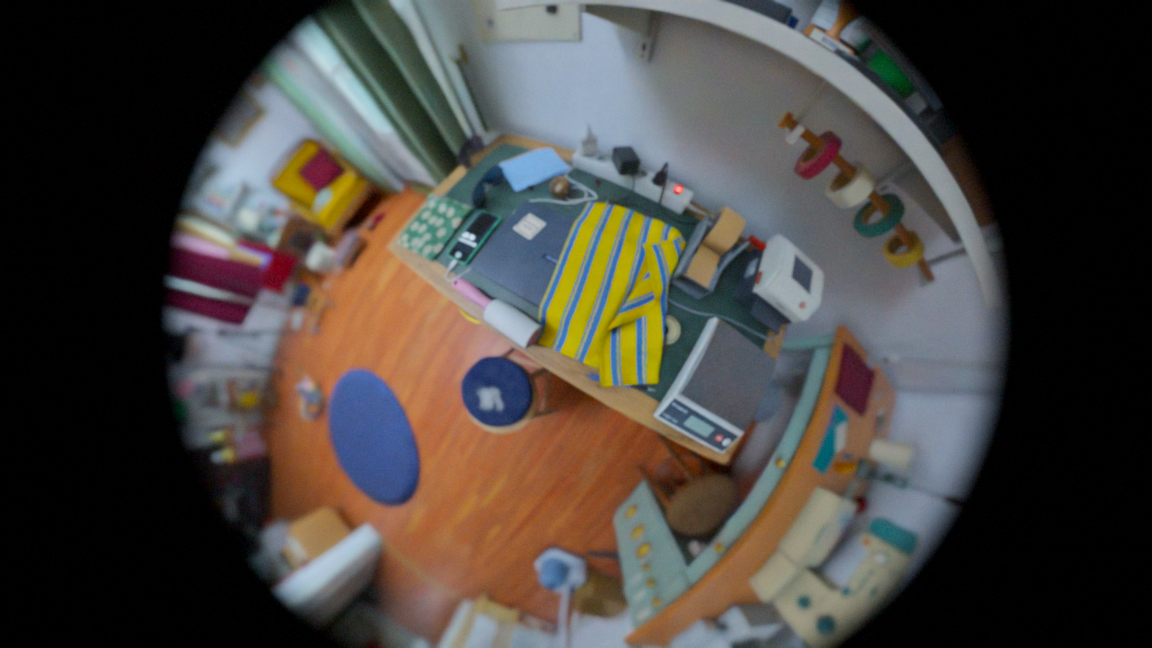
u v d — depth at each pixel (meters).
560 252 0.386
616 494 0.953
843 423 0.320
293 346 1.095
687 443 0.338
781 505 0.292
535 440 1.019
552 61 0.252
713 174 0.358
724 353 0.331
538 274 0.377
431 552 0.804
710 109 0.234
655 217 0.427
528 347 0.358
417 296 1.179
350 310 1.164
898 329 0.249
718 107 0.223
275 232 0.671
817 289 0.265
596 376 0.356
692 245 0.356
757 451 0.894
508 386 0.606
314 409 0.963
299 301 0.999
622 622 0.527
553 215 0.403
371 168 0.993
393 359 1.096
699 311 0.387
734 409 0.311
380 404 1.012
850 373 0.345
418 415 1.030
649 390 0.352
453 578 0.753
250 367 0.691
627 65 0.220
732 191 0.366
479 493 0.941
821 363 0.432
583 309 0.363
